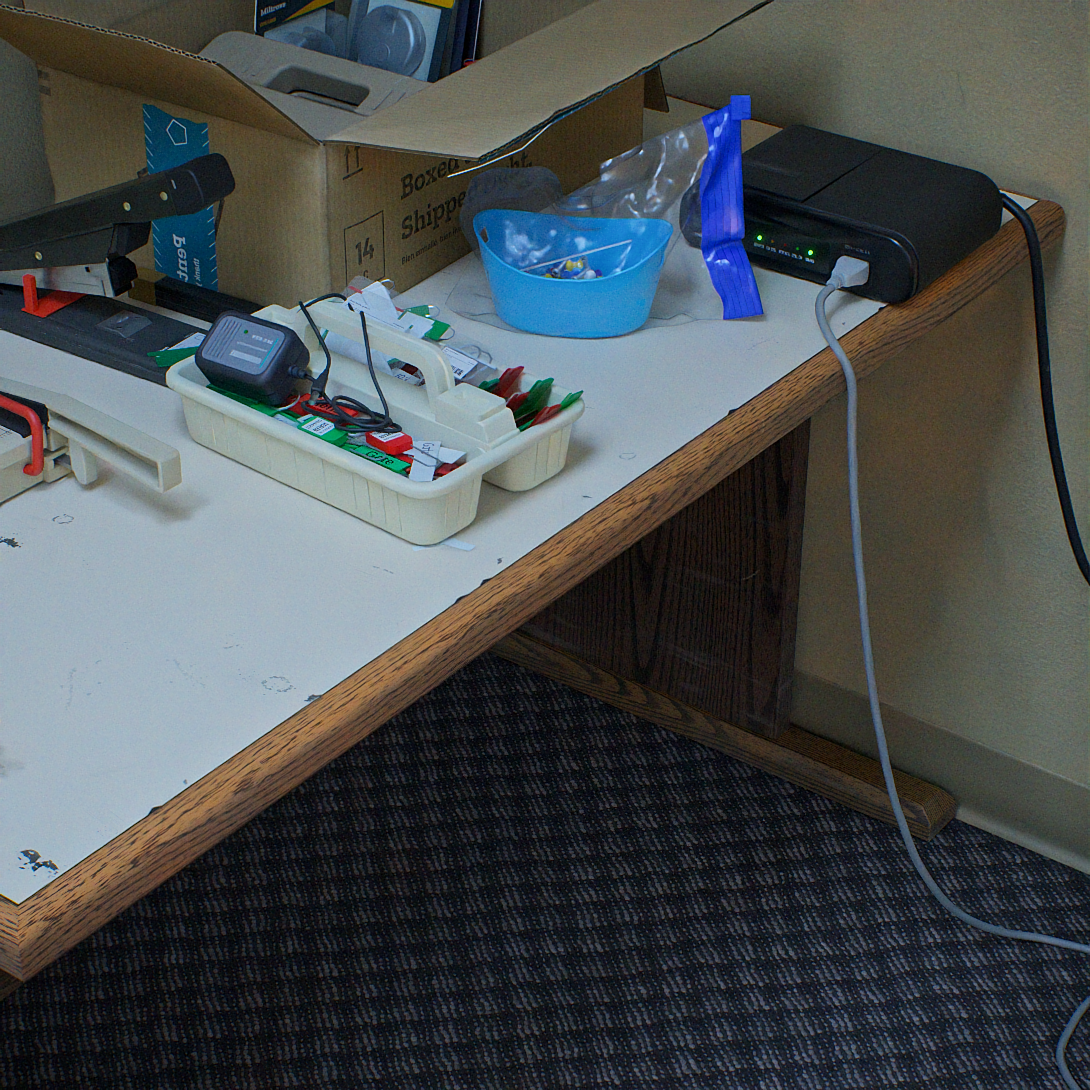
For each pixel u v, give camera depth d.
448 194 2.275
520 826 2.831
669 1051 2.532
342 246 2.172
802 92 2.585
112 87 2.218
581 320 2.173
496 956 2.649
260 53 2.371
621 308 2.169
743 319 2.226
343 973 2.626
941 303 2.294
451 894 2.732
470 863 2.776
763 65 2.599
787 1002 2.593
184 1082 2.491
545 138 2.379
